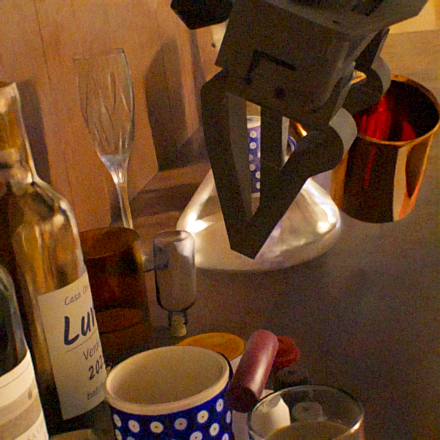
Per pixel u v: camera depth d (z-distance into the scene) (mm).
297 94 297
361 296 987
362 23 298
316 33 286
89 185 1242
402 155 800
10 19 1049
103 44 1312
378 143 786
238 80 331
